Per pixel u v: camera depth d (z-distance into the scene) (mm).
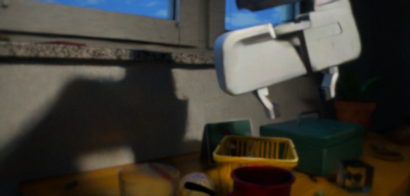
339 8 350
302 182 558
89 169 600
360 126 706
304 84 1163
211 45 964
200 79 793
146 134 691
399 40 1566
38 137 528
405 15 1532
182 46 911
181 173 606
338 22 351
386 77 1633
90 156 601
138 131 677
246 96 924
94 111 602
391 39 1601
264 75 341
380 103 1664
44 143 536
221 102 852
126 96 651
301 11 1330
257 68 338
